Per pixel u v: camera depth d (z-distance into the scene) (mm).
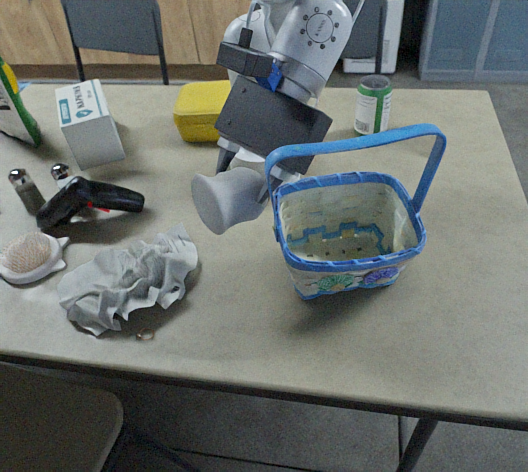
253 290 627
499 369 520
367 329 570
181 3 2332
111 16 1411
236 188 528
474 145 835
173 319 601
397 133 474
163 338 581
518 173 1911
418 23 2749
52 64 2800
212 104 865
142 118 993
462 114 914
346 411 1235
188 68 2669
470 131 869
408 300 597
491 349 538
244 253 679
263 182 543
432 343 550
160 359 559
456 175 776
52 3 2441
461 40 2349
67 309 624
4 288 662
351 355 545
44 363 579
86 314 586
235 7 2302
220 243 698
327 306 599
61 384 830
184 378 546
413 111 935
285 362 545
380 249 650
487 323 564
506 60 2380
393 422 1205
